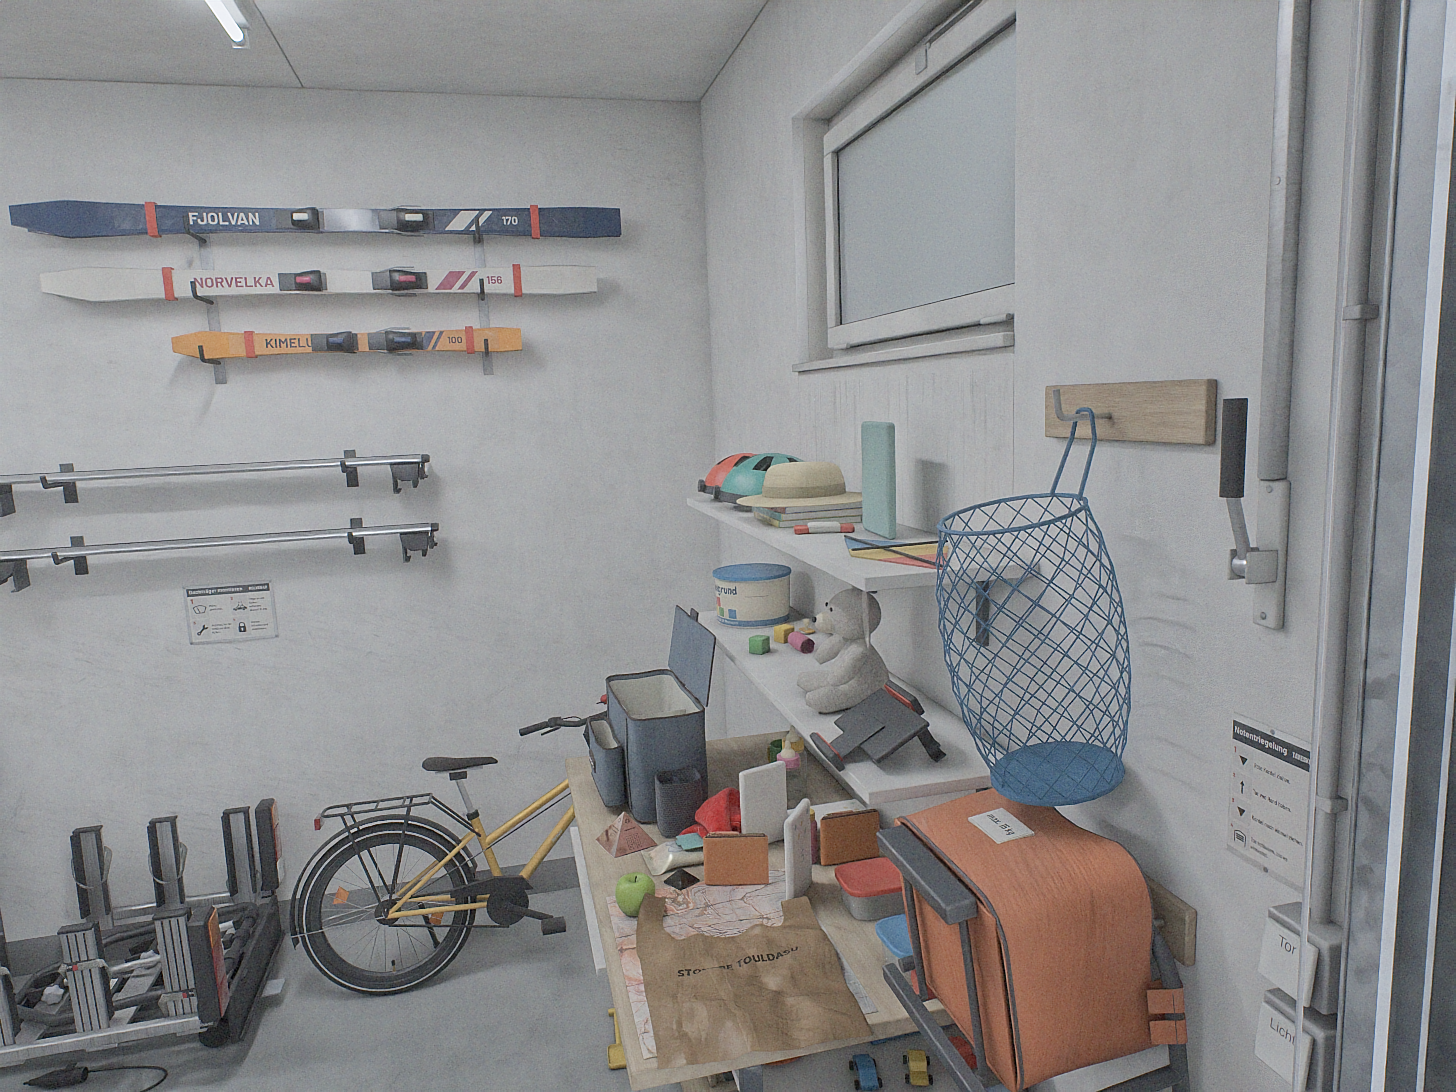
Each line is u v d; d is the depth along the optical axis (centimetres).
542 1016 266.7
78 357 277.6
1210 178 97.9
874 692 155.4
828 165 219.0
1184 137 101.0
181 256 280.5
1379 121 79.2
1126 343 112.6
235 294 277.5
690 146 311.7
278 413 292.7
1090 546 122.5
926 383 165.0
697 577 332.5
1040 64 125.3
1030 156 129.1
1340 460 83.1
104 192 273.5
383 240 293.2
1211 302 99.0
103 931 300.9
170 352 283.2
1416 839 75.9
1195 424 100.4
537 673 323.4
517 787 327.1
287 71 267.9
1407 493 69.0
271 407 291.9
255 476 293.5
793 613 244.1
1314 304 86.7
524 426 311.1
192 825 303.1
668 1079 131.1
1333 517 86.5
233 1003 247.9
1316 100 84.9
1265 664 95.5
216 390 287.6
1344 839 87.9
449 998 276.6
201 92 276.0
